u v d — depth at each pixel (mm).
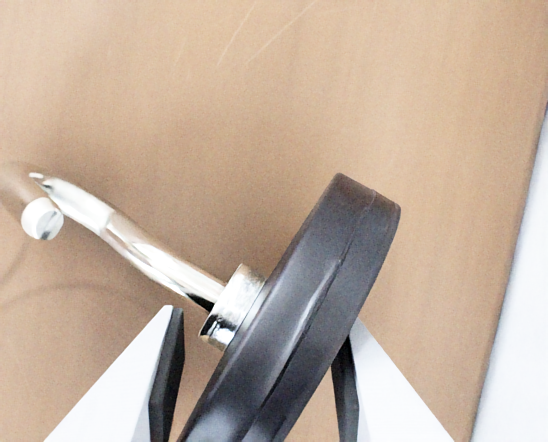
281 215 179
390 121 182
